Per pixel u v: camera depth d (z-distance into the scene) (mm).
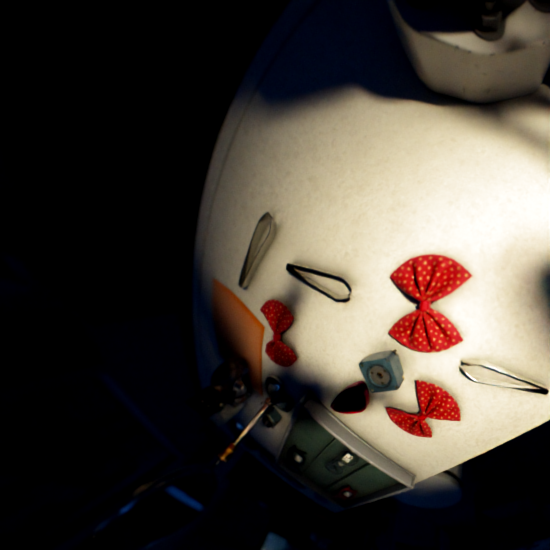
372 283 145
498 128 63
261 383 150
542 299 189
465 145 74
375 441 271
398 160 69
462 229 135
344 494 328
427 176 90
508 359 226
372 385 174
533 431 1593
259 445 221
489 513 1445
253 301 85
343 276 126
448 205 116
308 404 182
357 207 89
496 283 173
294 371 168
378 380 174
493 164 93
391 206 102
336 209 80
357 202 85
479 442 304
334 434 213
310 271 109
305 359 165
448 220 126
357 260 125
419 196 103
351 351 181
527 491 2276
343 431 230
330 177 53
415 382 223
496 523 1244
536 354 228
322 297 133
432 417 241
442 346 195
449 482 672
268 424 167
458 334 192
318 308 138
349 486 333
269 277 83
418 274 143
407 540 3403
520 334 210
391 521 2057
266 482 653
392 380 175
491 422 282
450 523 2717
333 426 215
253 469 576
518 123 60
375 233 115
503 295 181
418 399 230
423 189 99
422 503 744
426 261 142
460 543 2674
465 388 241
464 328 196
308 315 137
